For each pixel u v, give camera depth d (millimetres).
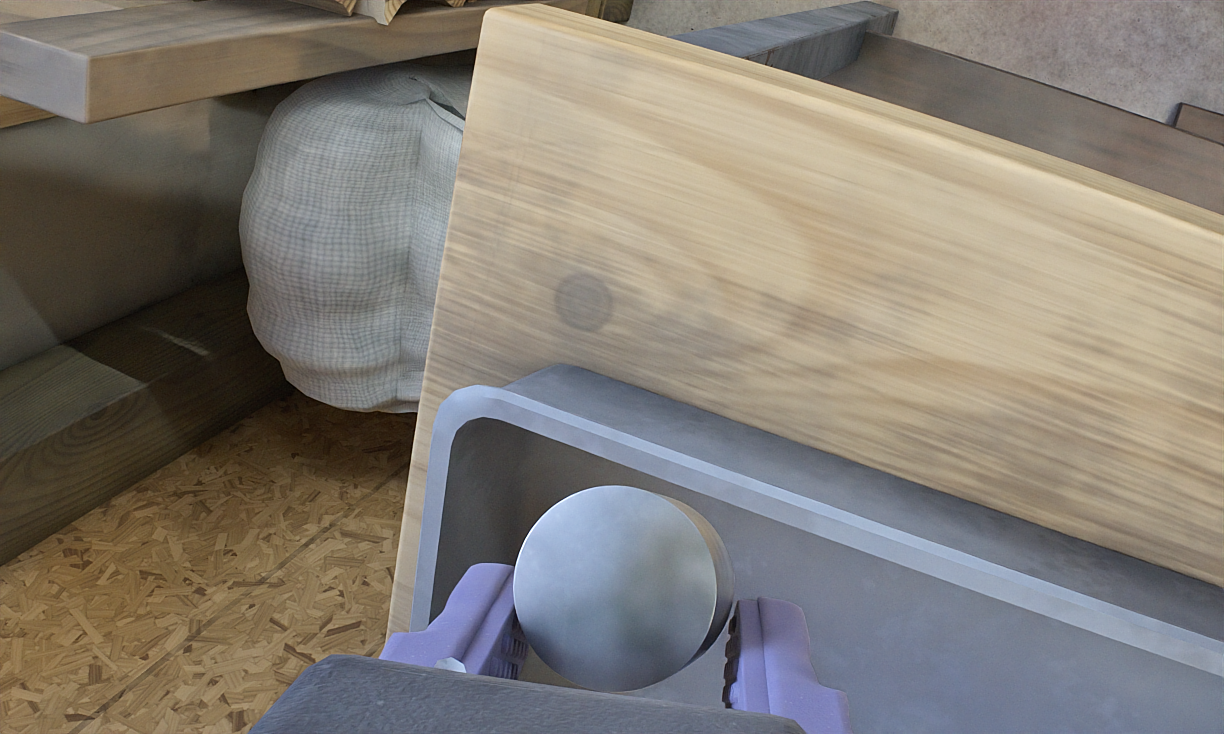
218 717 890
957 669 364
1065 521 332
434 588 371
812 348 346
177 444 1208
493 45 351
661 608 147
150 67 547
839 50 782
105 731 844
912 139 310
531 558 153
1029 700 357
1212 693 328
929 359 332
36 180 1038
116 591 998
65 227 1103
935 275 322
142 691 894
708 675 408
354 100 942
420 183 986
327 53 695
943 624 360
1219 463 305
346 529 1172
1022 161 305
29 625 927
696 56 341
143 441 1144
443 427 341
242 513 1155
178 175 1250
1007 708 362
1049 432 324
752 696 133
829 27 725
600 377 374
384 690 58
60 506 1045
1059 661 347
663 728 57
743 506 309
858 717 388
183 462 1214
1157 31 984
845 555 365
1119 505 323
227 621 999
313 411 1377
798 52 631
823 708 129
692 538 147
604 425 321
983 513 332
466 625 145
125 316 1239
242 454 1255
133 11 616
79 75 508
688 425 350
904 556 294
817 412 354
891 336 334
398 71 999
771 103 323
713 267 350
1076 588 294
